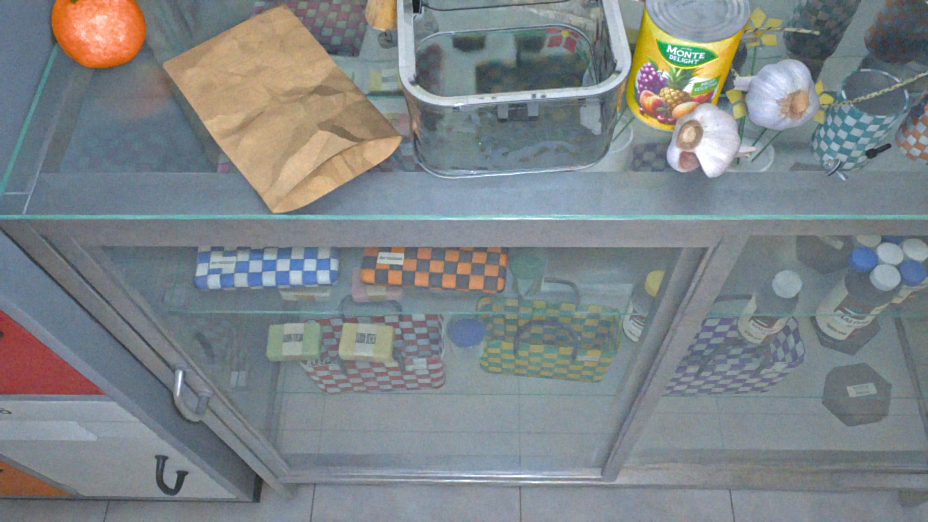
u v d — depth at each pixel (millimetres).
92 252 688
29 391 932
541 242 649
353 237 648
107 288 740
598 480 1337
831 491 1466
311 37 701
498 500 1478
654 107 626
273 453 1246
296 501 1490
